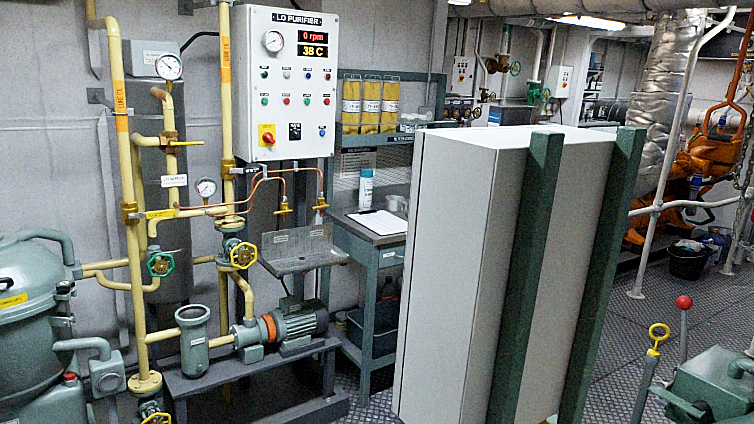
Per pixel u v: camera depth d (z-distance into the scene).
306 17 1.811
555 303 0.724
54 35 1.816
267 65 1.779
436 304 0.681
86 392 2.184
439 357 0.690
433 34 2.468
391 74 2.398
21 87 1.803
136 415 1.845
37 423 1.589
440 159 0.638
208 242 2.384
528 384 0.745
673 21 3.358
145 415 1.761
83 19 1.852
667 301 3.624
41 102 1.850
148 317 2.152
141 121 1.833
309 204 2.437
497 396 0.676
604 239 0.723
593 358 0.785
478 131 0.693
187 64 2.106
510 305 0.637
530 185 0.589
